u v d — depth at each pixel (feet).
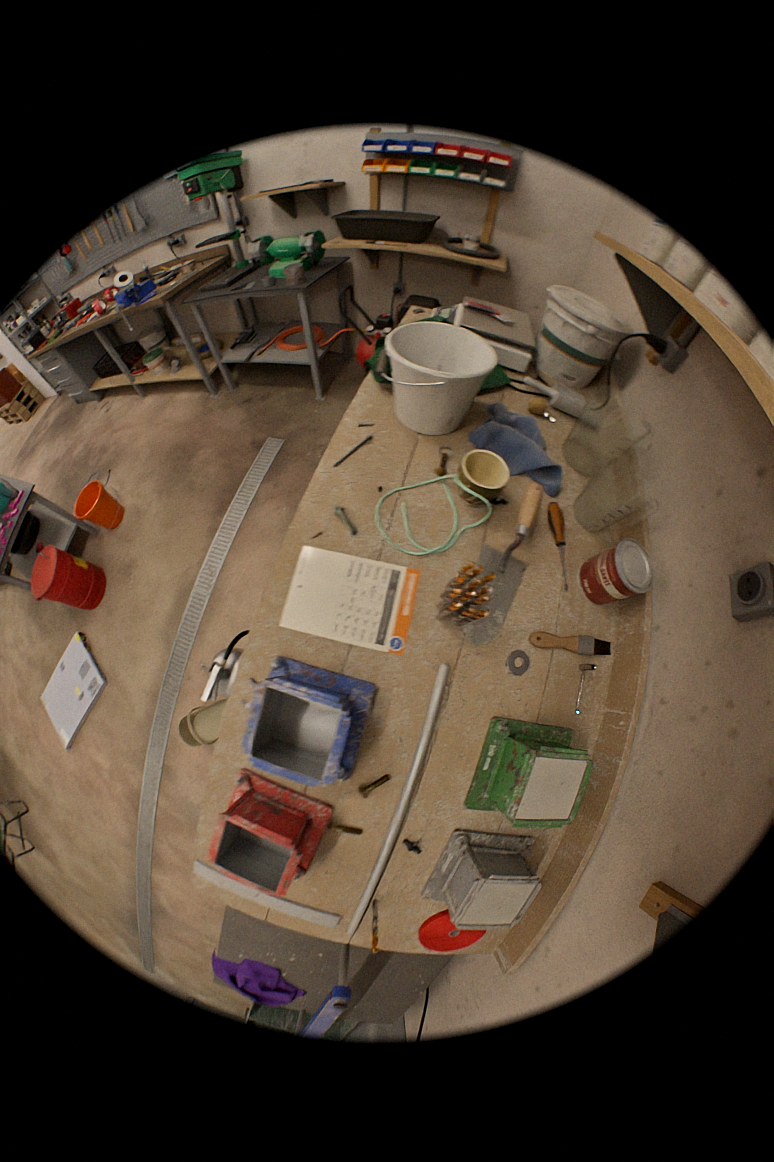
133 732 3.764
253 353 4.694
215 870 1.125
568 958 0.543
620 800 1.059
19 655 3.921
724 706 0.683
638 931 0.376
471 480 1.482
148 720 3.845
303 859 1.177
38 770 3.211
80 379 4.891
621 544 1.322
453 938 0.976
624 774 1.135
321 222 2.762
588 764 1.034
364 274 3.869
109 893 2.517
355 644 1.542
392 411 1.967
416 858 1.221
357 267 3.726
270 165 1.431
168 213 1.900
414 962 1.131
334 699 1.134
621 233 1.139
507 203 1.806
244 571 4.541
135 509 4.869
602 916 0.620
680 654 1.070
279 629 1.560
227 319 5.226
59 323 3.417
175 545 4.656
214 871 1.116
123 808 3.315
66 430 5.795
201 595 4.427
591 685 1.480
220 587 4.468
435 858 1.219
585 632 1.565
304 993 0.921
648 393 1.518
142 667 4.079
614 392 1.877
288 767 1.070
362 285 4.134
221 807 1.276
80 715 3.619
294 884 1.149
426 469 1.830
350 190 2.076
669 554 1.313
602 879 0.812
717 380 0.775
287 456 5.124
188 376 5.084
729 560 0.834
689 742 0.807
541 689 1.482
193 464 5.120
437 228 2.636
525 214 1.891
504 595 1.613
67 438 5.672
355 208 2.446
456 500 1.774
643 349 1.480
